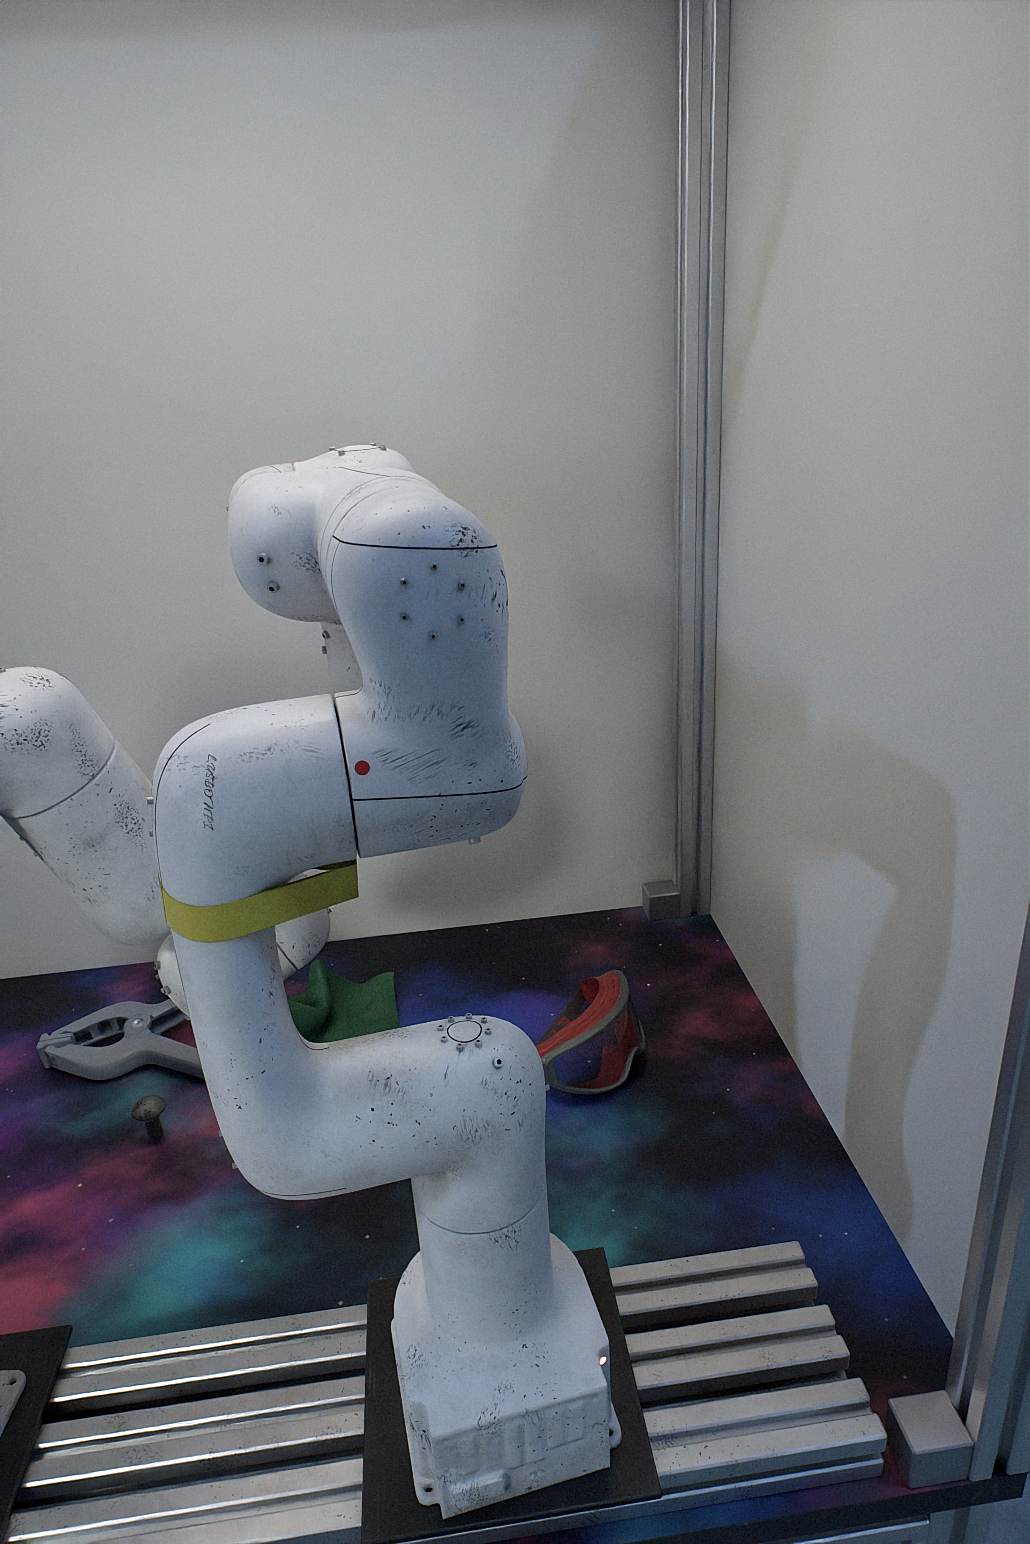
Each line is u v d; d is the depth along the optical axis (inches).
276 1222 33.11
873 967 30.74
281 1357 26.87
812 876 35.08
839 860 32.54
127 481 39.55
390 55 35.10
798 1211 32.31
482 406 40.08
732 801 43.69
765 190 33.07
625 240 38.34
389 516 16.33
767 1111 36.56
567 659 44.75
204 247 36.71
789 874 37.40
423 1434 22.68
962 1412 24.87
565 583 43.37
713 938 47.33
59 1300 30.79
